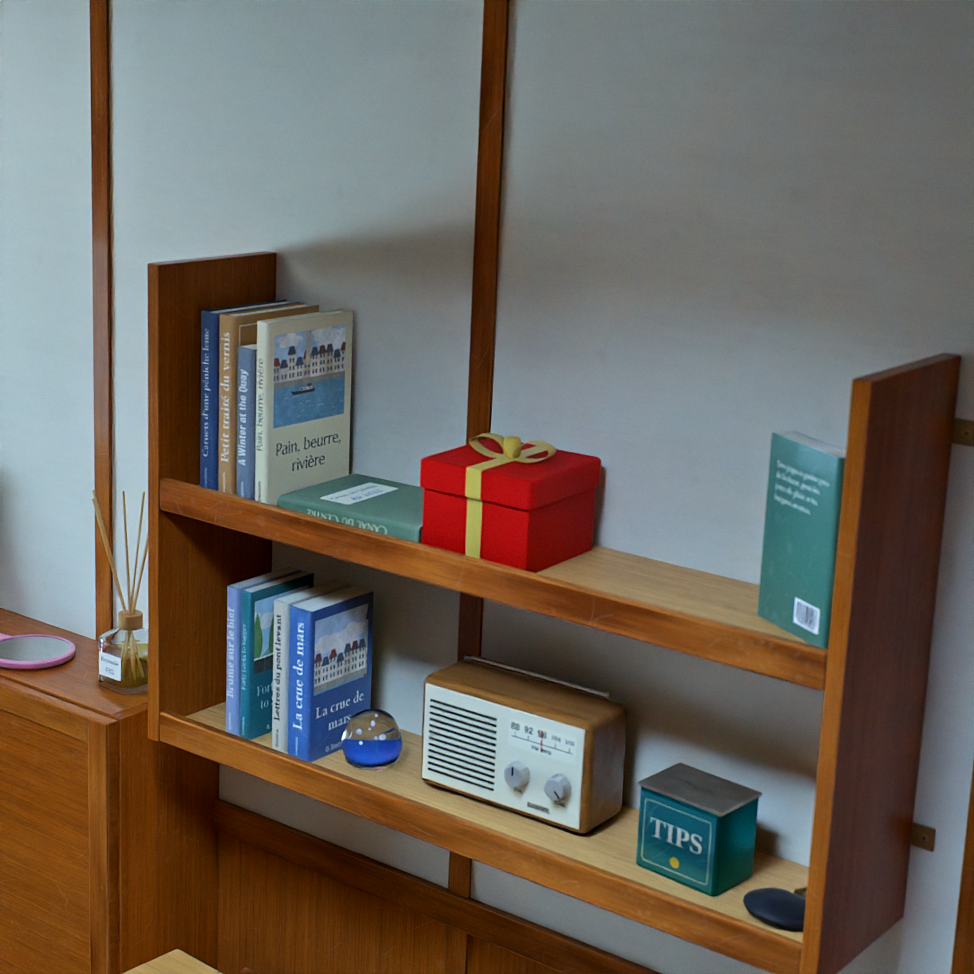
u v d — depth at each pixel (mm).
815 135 1721
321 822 2273
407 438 2086
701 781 1825
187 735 2109
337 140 2077
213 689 2203
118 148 2295
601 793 1896
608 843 1884
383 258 2064
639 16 1814
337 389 2081
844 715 1594
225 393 2025
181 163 2233
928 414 1629
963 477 1687
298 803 2292
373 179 2054
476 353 2000
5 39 2390
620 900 1767
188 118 2213
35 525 2517
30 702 2275
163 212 2266
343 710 2085
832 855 1627
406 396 2077
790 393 1781
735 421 1823
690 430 1856
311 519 1935
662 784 1813
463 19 1944
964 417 1677
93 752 2216
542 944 2073
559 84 1884
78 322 2395
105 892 2246
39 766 2290
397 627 2143
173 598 2120
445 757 1971
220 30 2158
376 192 2054
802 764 1841
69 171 2357
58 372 2435
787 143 1740
